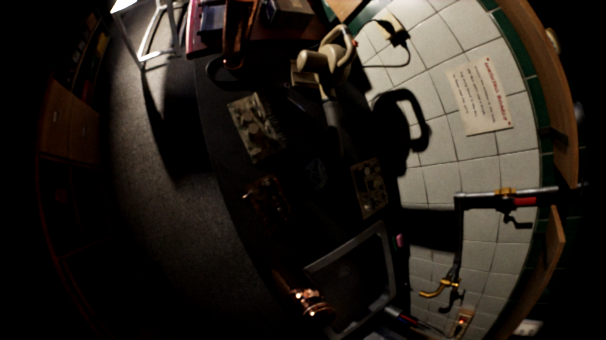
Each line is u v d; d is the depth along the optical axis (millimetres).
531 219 158
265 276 426
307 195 508
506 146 235
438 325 504
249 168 444
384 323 622
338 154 514
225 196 410
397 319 551
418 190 575
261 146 460
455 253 423
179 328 730
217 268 1052
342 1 478
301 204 497
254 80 467
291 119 509
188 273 936
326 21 635
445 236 492
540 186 133
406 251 697
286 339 1164
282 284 292
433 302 557
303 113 528
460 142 377
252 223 432
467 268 392
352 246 558
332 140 523
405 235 689
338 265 717
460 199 388
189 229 1005
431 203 533
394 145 619
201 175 1093
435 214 524
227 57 361
